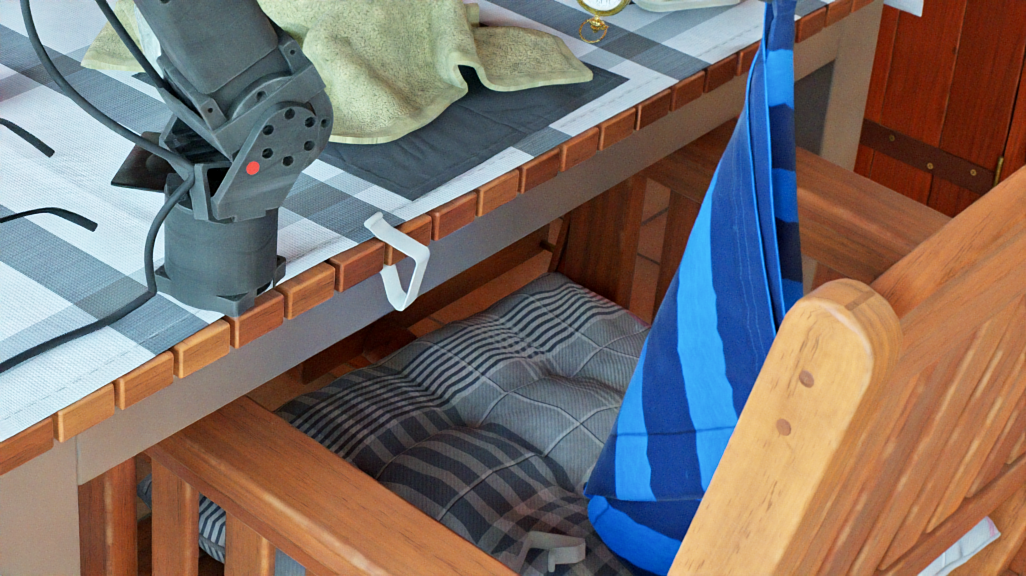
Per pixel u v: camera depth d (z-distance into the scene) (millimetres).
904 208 1473
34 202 1179
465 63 1273
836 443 896
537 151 1235
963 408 1129
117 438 1091
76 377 1027
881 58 2509
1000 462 1307
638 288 2571
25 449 995
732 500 958
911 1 1568
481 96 1296
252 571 1275
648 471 1255
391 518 1162
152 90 1303
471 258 1273
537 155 1232
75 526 1094
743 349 1193
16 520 1057
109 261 1123
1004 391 1190
